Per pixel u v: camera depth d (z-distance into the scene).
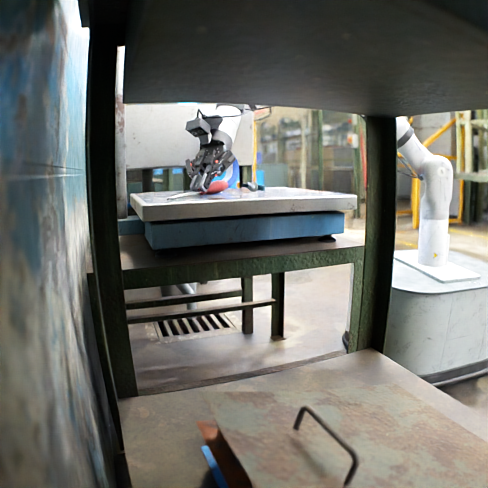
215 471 0.431
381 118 0.705
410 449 0.386
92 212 0.545
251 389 0.655
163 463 0.452
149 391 0.722
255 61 0.321
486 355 0.912
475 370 0.913
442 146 4.034
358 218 4.343
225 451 0.410
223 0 0.185
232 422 0.399
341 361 0.745
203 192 0.826
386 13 0.190
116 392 0.605
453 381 0.898
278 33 0.244
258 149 8.345
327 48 0.275
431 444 0.399
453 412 0.520
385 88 0.408
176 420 0.557
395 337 0.915
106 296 0.575
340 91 0.447
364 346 0.791
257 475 0.308
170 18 0.207
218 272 0.716
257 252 0.777
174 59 0.303
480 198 3.898
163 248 0.722
